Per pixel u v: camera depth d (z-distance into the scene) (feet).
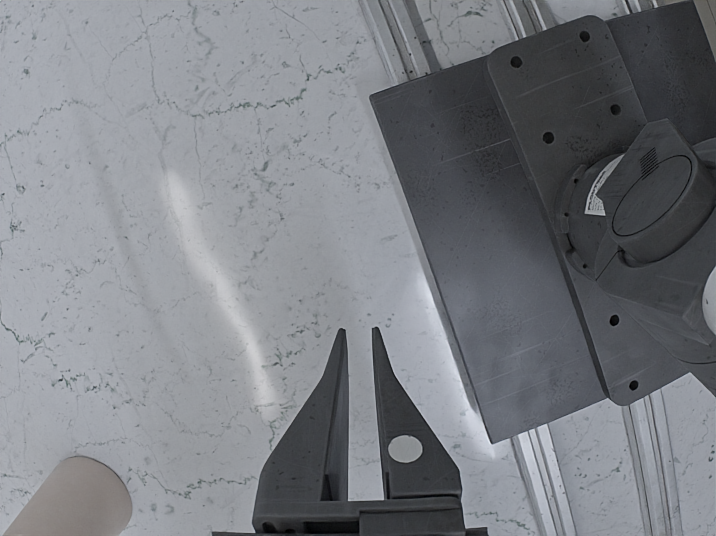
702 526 1.023
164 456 0.984
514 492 0.999
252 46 0.881
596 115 0.784
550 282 0.853
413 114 0.816
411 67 0.835
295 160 0.909
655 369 0.842
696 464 0.999
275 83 0.891
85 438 0.979
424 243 0.843
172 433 0.977
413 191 0.832
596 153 0.793
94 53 0.878
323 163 0.910
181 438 0.978
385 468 0.488
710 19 3.263
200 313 0.945
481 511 1.004
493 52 0.771
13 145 0.898
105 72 0.883
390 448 0.506
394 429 0.527
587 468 0.994
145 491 0.995
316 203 0.920
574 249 0.801
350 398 0.968
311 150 0.907
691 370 0.482
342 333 0.666
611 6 0.872
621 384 0.845
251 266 0.934
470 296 0.855
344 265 0.935
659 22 0.793
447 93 0.811
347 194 0.918
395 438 0.516
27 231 0.921
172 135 0.901
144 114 0.895
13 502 1.003
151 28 0.874
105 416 0.972
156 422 0.974
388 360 0.618
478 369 0.872
